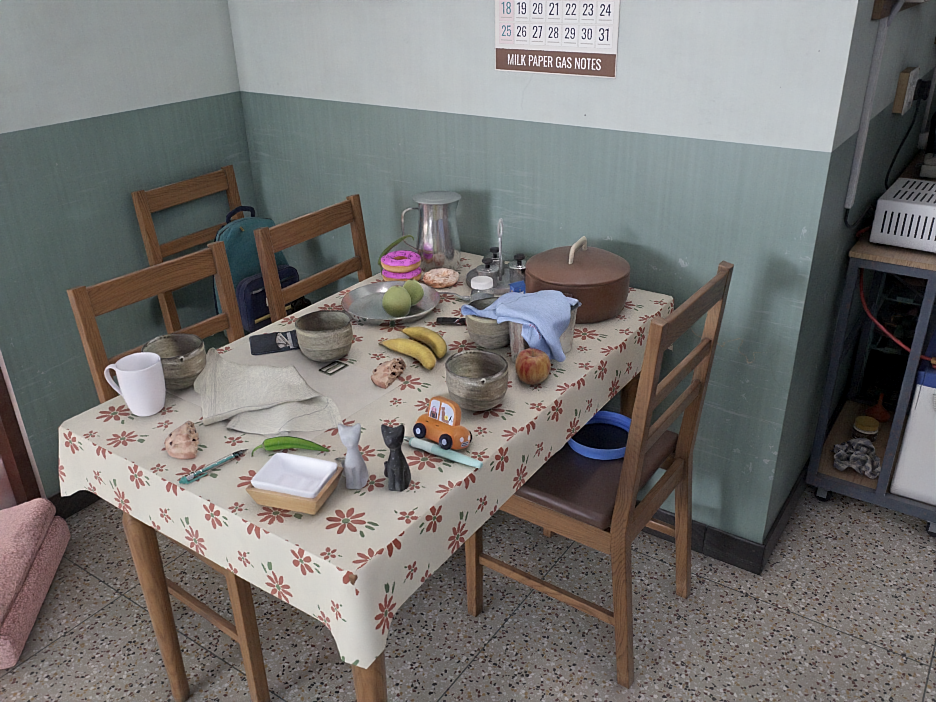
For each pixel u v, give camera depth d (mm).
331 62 2386
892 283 2786
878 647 1966
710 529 2229
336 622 1176
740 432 2076
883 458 2522
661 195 1955
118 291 1750
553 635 2020
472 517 1371
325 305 2009
